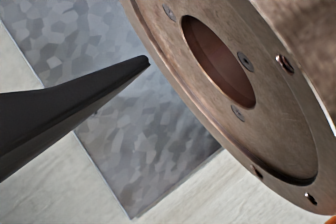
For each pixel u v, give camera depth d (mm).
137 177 565
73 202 548
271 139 324
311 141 285
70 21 461
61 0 450
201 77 351
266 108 303
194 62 345
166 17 336
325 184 294
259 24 247
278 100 286
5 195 508
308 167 307
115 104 516
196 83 364
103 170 541
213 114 375
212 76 343
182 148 578
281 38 241
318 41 244
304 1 243
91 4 463
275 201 699
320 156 279
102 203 567
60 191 536
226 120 363
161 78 529
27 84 473
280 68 256
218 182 635
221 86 341
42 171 516
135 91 521
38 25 449
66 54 471
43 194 528
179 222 632
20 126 138
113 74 157
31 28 447
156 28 361
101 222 576
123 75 159
